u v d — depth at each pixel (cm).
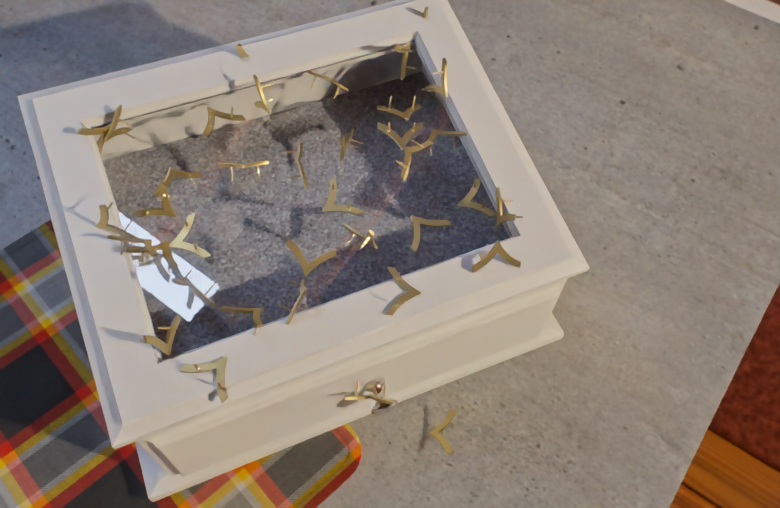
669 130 70.6
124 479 52.4
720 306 61.0
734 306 61.0
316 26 53.8
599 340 59.1
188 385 42.5
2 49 74.0
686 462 54.3
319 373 45.8
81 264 44.8
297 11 78.0
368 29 53.7
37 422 54.4
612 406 56.3
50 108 48.7
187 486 51.8
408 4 54.9
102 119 49.2
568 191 66.7
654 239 64.2
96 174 47.2
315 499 52.0
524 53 75.5
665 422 55.8
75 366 56.7
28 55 73.7
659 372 57.9
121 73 50.8
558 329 58.4
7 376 56.2
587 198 66.3
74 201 46.3
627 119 71.2
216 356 43.3
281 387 45.2
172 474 50.0
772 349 135.5
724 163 68.7
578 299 61.0
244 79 51.3
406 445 54.4
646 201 66.3
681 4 79.7
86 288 44.2
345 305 45.3
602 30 77.5
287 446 53.6
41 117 48.4
